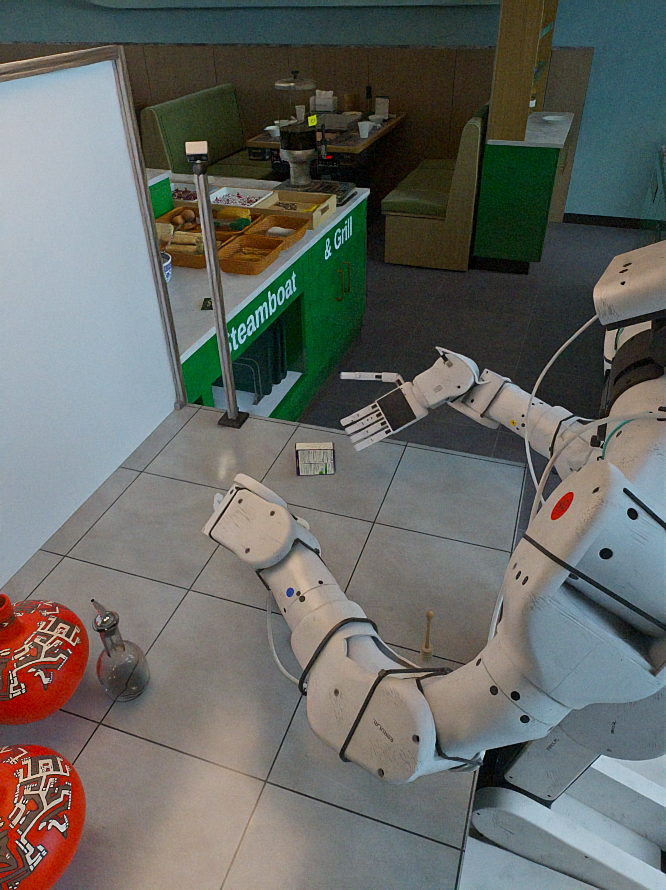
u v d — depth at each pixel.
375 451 1.519
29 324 1.156
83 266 1.263
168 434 1.594
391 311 3.894
